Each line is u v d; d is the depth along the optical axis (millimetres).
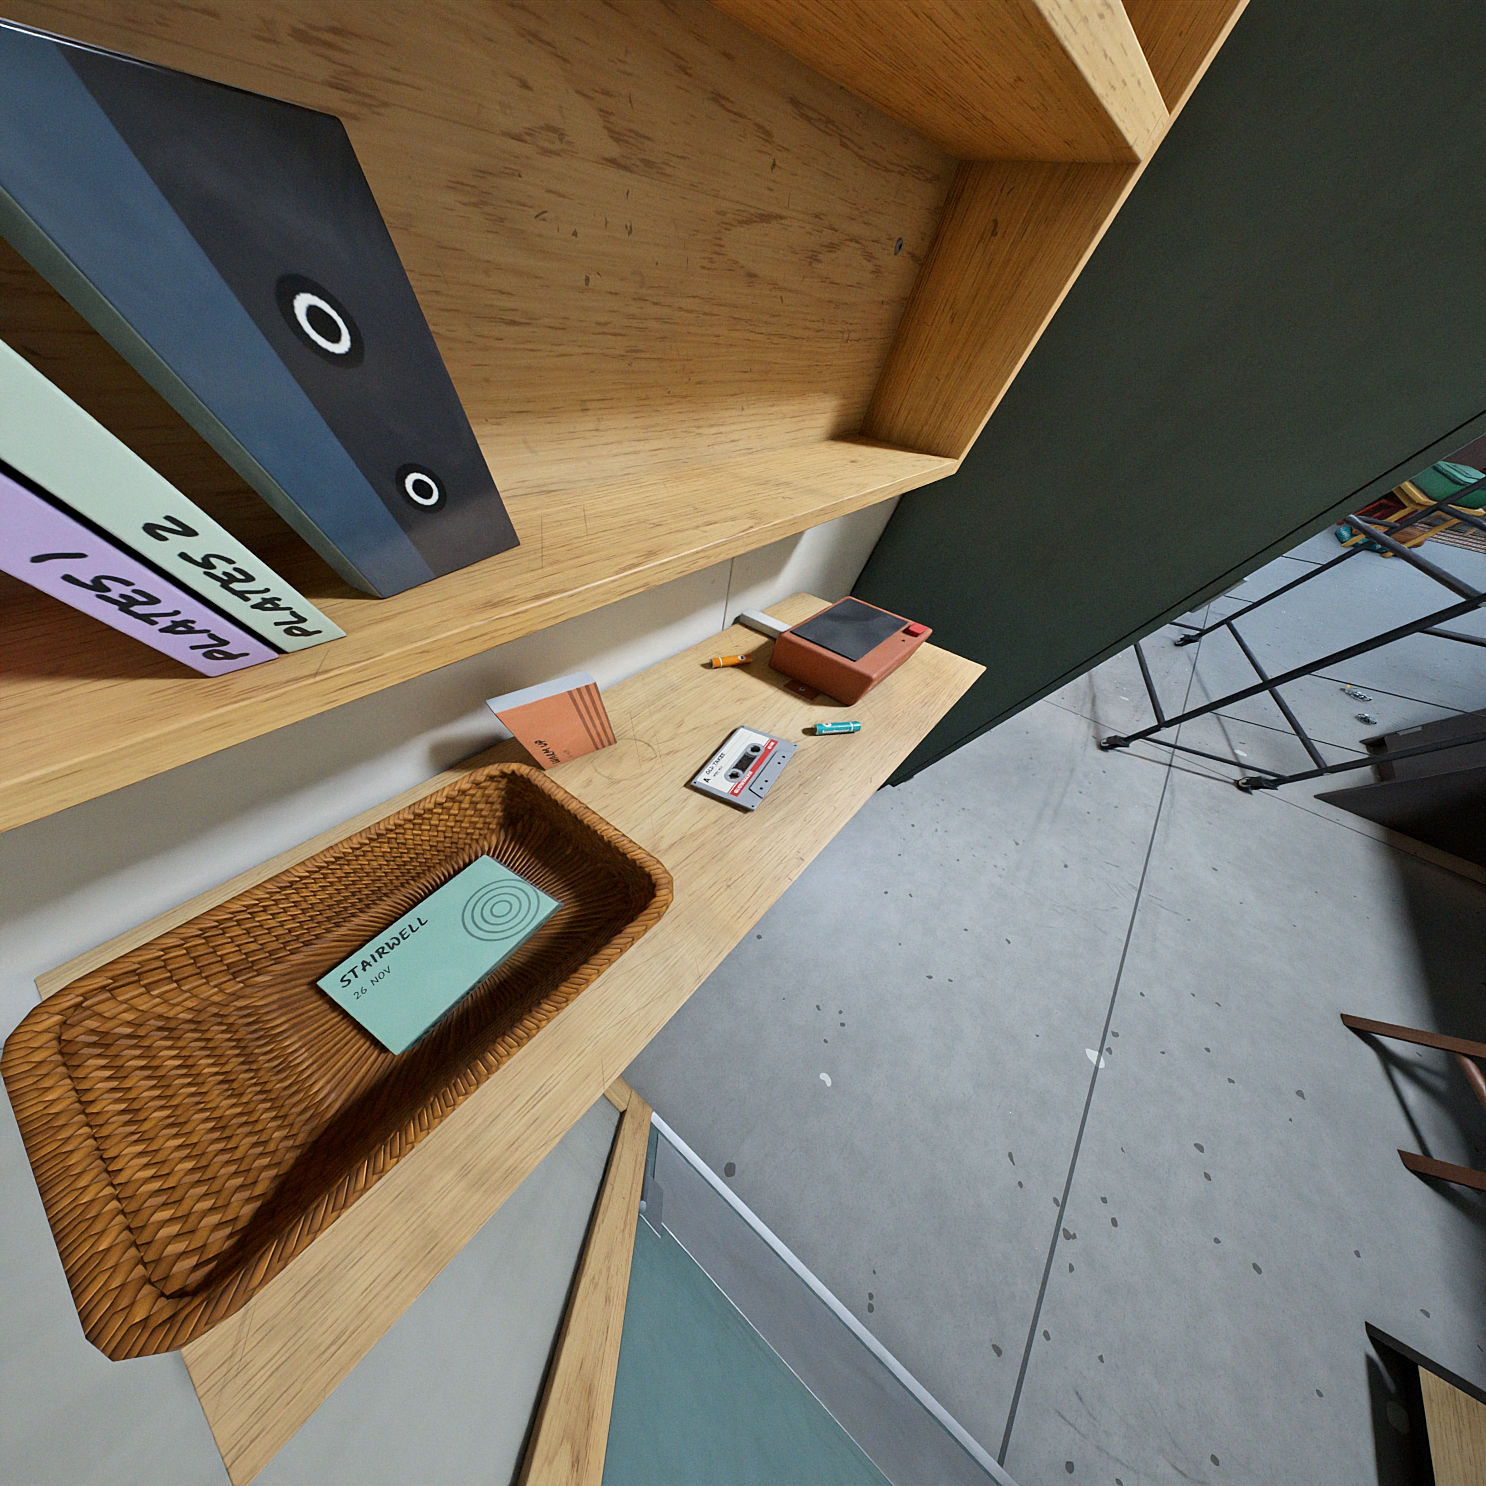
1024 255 251
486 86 116
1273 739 1560
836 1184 674
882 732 399
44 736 93
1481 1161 771
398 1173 183
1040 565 544
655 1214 495
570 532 187
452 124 117
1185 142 295
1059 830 1187
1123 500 451
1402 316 295
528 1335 292
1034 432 453
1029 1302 611
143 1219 135
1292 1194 717
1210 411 374
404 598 141
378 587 135
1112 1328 602
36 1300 176
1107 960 954
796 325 245
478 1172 185
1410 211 270
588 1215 425
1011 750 1389
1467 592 775
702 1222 547
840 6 126
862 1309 593
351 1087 195
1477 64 234
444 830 252
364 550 126
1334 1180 734
